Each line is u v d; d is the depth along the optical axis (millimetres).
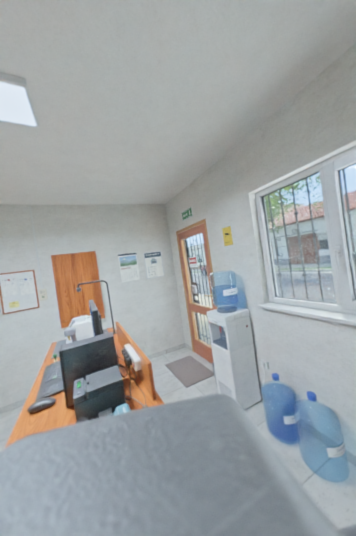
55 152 1716
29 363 2690
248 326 2073
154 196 3170
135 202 3332
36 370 2717
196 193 2725
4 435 2191
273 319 1867
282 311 1713
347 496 1287
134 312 3309
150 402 899
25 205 2766
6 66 1025
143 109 1379
